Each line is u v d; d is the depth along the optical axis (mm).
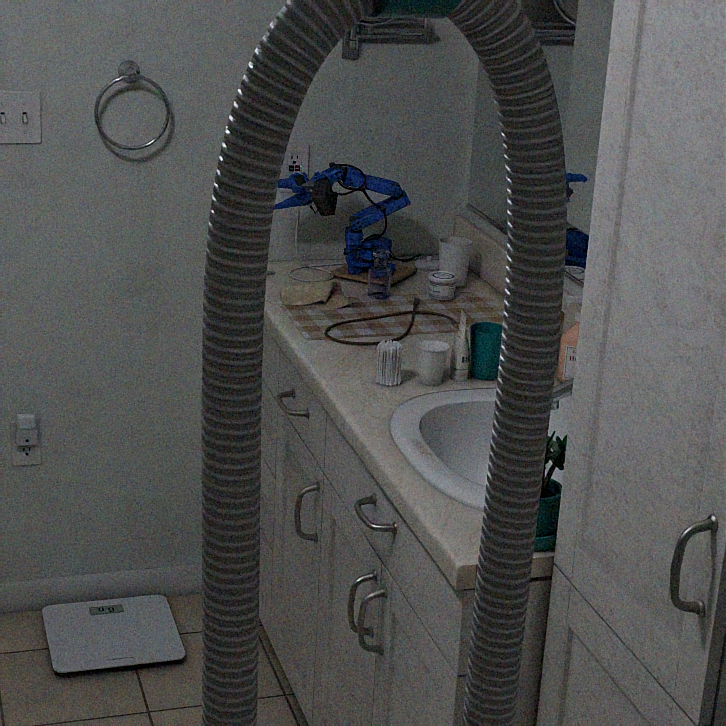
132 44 3174
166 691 3262
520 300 494
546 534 2112
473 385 2734
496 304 3206
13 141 3165
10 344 3324
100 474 3498
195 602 3637
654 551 1812
